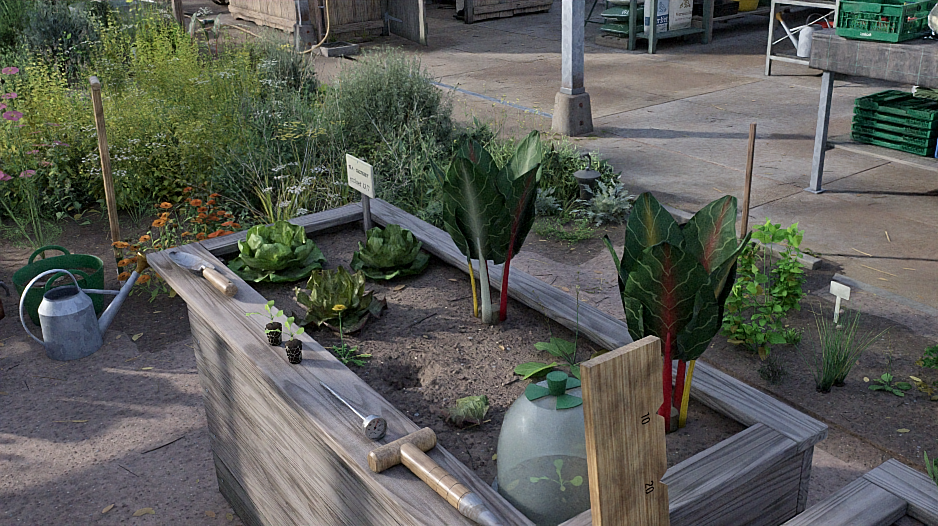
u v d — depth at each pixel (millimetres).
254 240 2138
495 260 1823
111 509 2478
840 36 4228
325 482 1770
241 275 2161
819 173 4590
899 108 4362
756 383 2928
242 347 1762
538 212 4447
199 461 2669
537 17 10338
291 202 4331
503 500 1307
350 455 1422
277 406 1899
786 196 4584
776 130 5695
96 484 2584
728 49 8177
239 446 2230
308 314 1958
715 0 8819
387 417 1517
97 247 4256
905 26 4030
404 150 4877
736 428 1541
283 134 4801
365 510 1628
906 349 3085
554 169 4766
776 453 1387
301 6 8709
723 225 1467
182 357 3255
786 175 4882
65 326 3220
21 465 2681
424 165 4758
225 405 2241
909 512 1278
